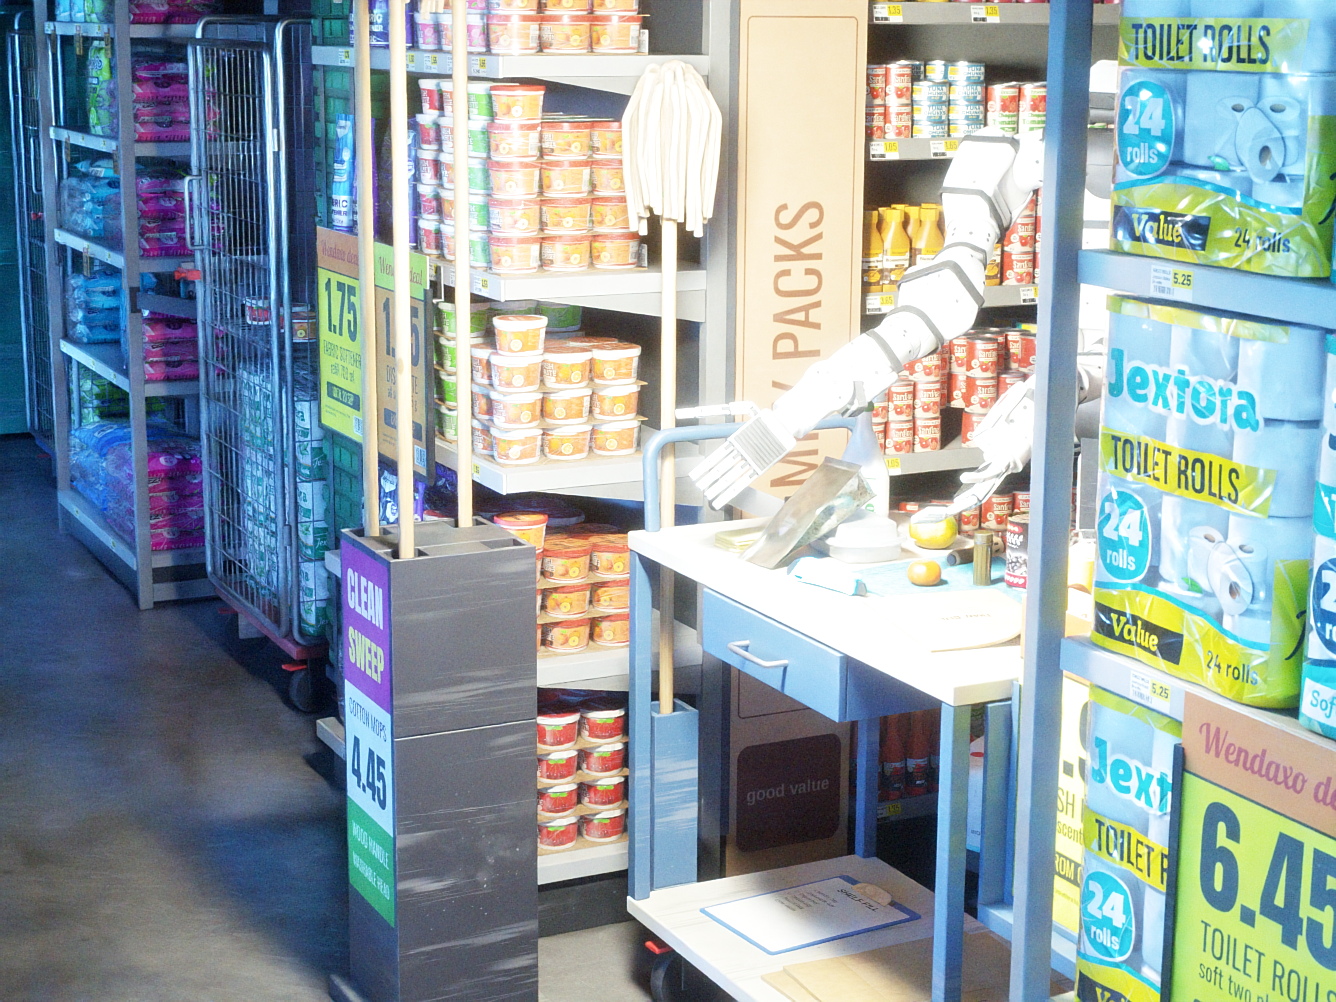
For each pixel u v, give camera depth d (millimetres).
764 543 3685
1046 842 2665
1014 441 3560
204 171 5958
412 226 4509
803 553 3726
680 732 4005
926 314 3792
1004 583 3521
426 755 3750
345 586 3874
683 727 4006
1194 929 2362
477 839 3822
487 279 4077
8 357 9130
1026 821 2656
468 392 3879
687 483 4267
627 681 4289
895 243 4493
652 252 4489
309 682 5656
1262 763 2243
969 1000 3561
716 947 3794
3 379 9159
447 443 4378
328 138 5242
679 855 4052
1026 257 4628
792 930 3853
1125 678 2505
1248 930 2284
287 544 5515
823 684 3306
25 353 8217
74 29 6879
